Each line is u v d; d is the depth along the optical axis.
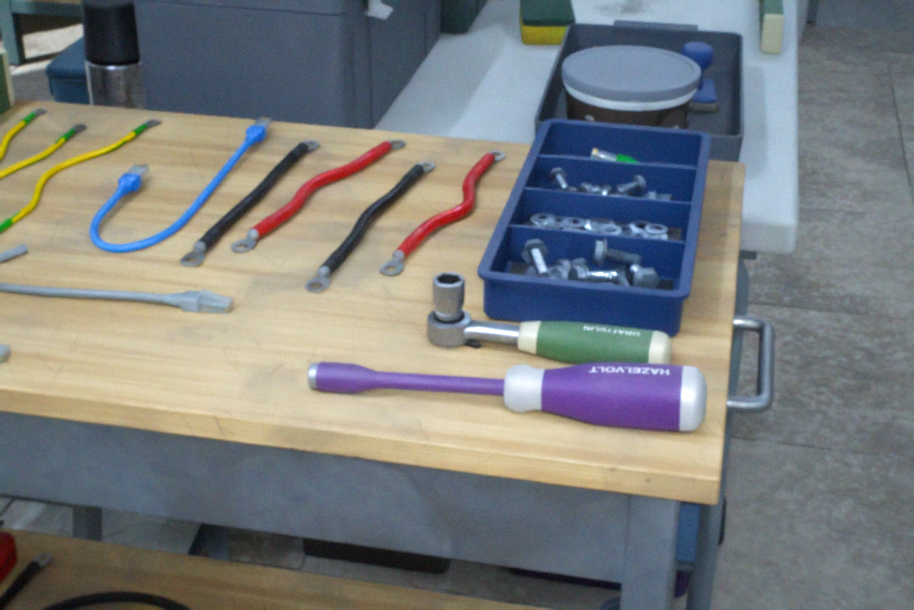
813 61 3.722
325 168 1.087
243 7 1.187
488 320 0.876
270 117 1.231
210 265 0.939
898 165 3.098
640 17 1.646
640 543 0.769
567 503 0.771
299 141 1.136
